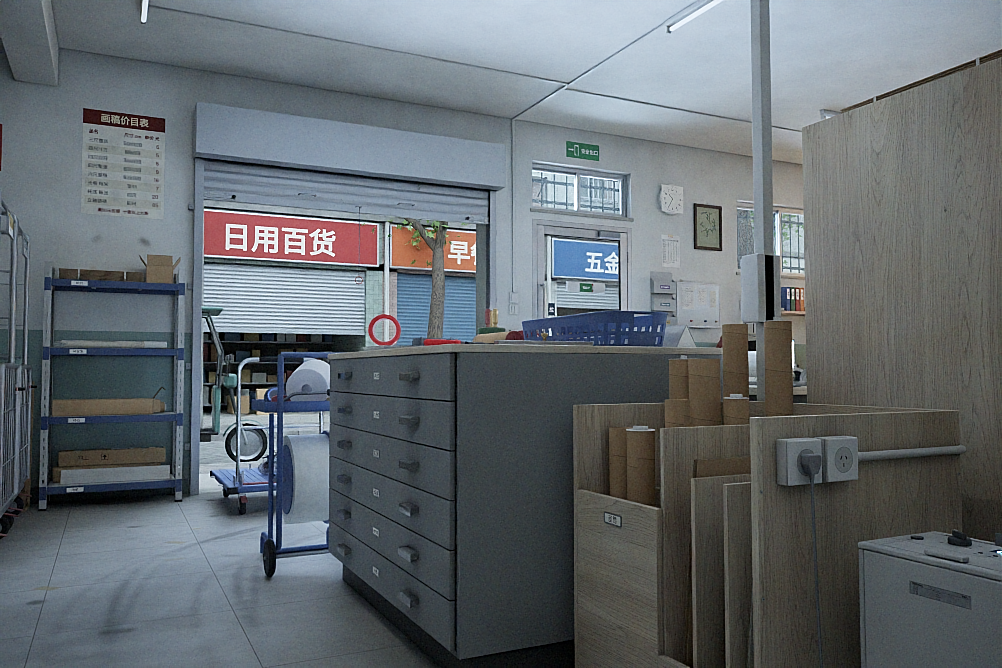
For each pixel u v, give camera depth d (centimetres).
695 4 452.7
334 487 305.3
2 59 500.7
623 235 707.4
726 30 491.2
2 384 342.5
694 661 166.2
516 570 207.3
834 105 630.3
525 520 209.0
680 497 178.2
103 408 491.2
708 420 200.7
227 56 530.2
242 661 225.7
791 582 151.2
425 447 218.3
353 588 299.9
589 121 669.5
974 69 189.6
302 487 328.7
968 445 189.3
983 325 186.6
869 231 215.1
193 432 533.8
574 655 216.2
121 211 527.3
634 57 533.2
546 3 454.7
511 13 467.3
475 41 506.9
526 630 207.8
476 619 201.7
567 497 215.0
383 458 251.5
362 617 265.9
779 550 150.2
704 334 743.7
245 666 221.8
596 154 697.7
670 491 177.1
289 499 335.5
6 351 495.1
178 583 309.1
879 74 564.5
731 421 193.5
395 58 534.1
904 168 206.0
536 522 210.5
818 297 230.3
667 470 176.9
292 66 547.8
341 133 571.7
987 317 185.7
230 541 385.6
